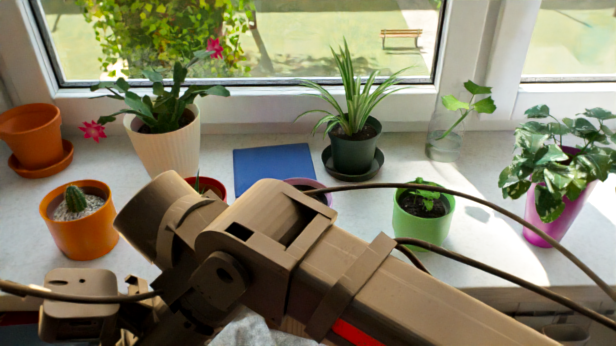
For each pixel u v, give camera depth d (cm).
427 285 28.9
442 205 76.0
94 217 71.0
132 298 31.2
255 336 68.4
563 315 97.7
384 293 28.0
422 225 72.0
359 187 42.2
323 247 29.9
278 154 96.5
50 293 28.2
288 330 74.3
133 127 87.1
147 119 82.9
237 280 29.8
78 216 72.5
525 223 37.7
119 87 86.8
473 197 40.7
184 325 36.2
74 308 32.5
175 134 82.5
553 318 101.4
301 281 28.4
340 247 30.1
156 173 88.1
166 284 35.3
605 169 61.2
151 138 81.8
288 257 28.3
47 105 93.2
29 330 67.0
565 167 65.3
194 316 35.9
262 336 67.6
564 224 72.5
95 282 35.0
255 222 30.0
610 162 61.4
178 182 37.0
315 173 91.8
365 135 88.9
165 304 36.6
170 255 34.1
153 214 35.0
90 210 73.4
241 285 29.9
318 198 76.8
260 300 31.0
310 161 94.7
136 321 36.7
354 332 28.4
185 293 36.0
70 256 74.4
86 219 70.0
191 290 35.8
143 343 36.7
